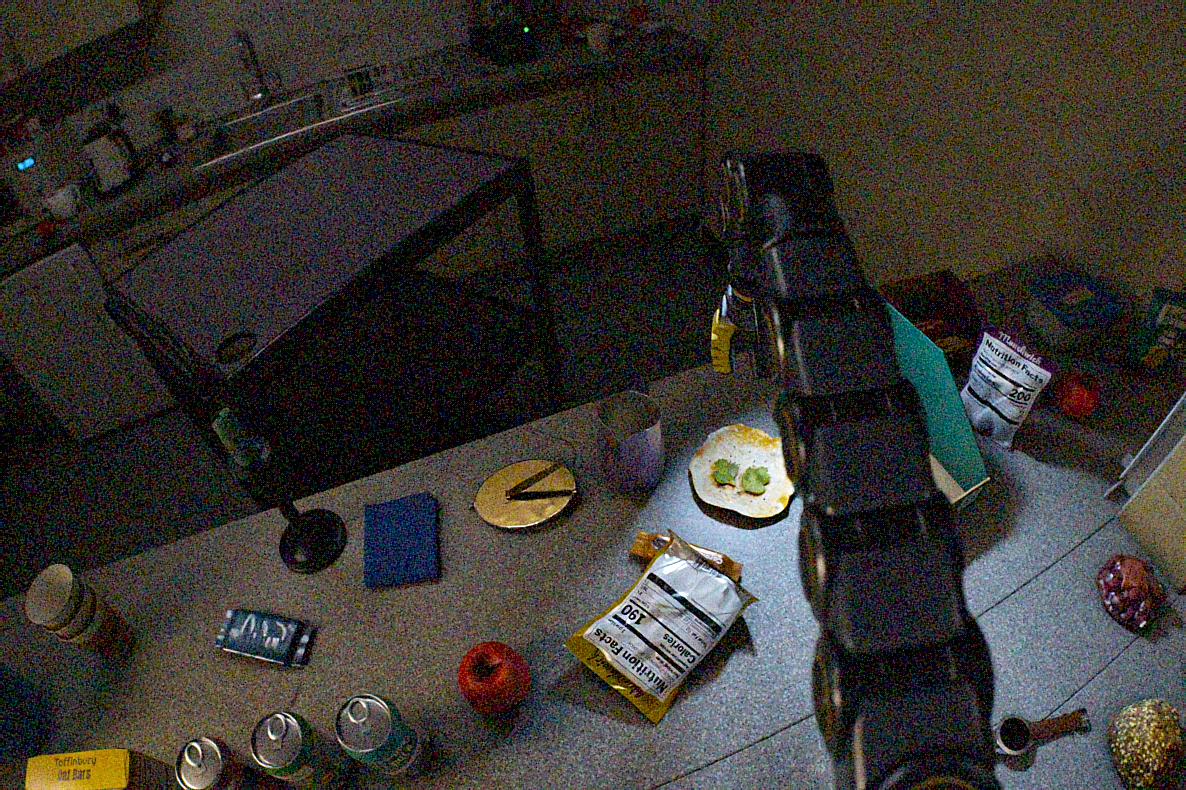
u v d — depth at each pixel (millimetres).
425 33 2169
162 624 671
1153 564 612
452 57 2126
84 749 551
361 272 881
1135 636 556
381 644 654
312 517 755
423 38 2181
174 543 755
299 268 919
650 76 2076
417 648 650
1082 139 896
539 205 2312
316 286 878
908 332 731
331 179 1136
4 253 1571
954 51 1095
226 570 725
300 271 913
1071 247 1016
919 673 196
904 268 1549
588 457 812
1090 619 583
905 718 188
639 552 704
